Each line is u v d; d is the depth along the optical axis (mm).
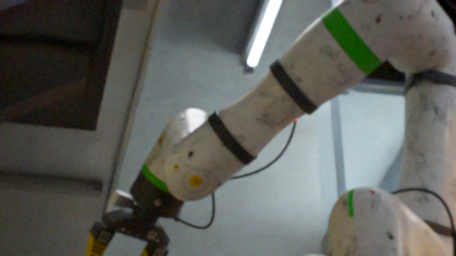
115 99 2493
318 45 1873
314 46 1876
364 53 1864
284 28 3843
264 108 1908
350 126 4352
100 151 2670
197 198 1956
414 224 1687
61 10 1107
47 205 2881
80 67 1144
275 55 3969
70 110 1223
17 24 1124
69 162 2709
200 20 3801
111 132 2603
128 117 2516
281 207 4873
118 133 2606
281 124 1924
